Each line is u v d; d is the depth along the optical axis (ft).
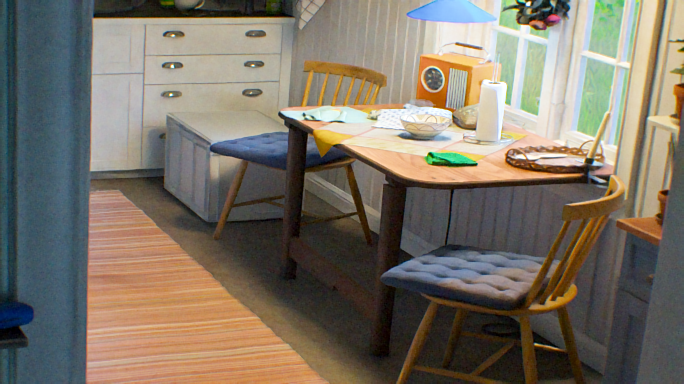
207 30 21.380
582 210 12.599
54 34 6.593
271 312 16.380
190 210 20.345
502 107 15.729
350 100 20.216
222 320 16.006
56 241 6.964
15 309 6.748
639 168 14.228
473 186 14.131
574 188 15.201
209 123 20.470
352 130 16.111
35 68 6.614
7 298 7.042
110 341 15.223
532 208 16.098
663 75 13.769
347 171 18.668
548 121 16.248
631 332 12.217
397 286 13.485
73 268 7.059
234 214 19.874
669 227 8.845
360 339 15.673
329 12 20.624
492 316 16.600
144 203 20.588
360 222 19.015
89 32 6.693
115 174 21.856
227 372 14.540
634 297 12.094
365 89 19.750
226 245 18.802
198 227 19.544
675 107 13.640
